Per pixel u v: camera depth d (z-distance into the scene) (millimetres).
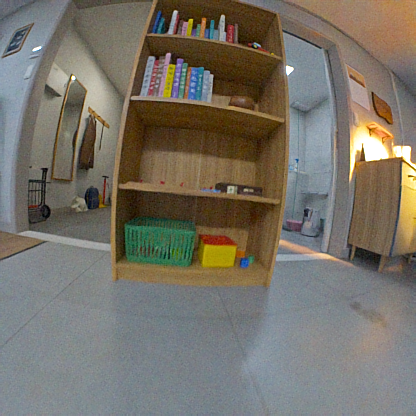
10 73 690
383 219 763
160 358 306
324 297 568
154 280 651
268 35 678
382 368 180
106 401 176
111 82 2443
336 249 1102
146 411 176
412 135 1095
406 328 262
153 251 711
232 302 566
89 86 1857
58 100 1360
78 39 1261
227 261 709
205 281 670
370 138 1016
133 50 1708
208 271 656
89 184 2443
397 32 493
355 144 1003
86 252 835
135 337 358
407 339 220
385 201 754
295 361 290
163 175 886
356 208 1003
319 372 242
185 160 888
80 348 277
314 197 2595
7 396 92
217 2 546
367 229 887
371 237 846
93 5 775
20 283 417
